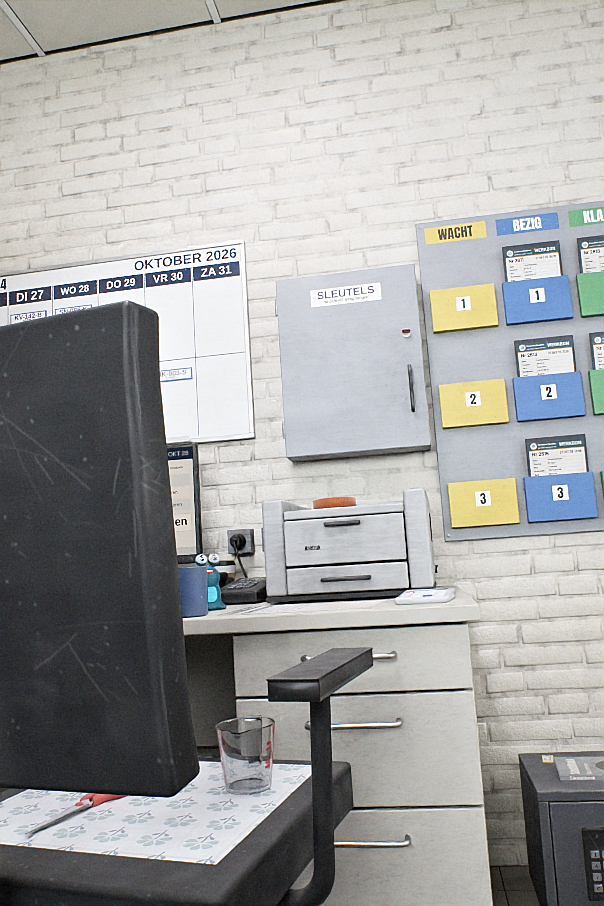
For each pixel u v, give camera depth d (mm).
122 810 922
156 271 2228
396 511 1565
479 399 2000
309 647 1291
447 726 1235
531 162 2102
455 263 2084
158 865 744
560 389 1969
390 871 1218
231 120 2278
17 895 726
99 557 668
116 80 2363
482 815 1207
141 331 675
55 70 2407
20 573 694
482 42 2177
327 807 816
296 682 760
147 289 2225
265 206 2219
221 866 732
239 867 727
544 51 2143
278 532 1609
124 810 922
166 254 2231
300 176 2213
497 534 1964
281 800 925
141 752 649
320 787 819
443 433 2024
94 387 672
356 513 1581
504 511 1949
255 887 733
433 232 2106
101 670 667
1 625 701
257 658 1303
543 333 2017
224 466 2128
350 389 1992
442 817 1217
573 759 1727
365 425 1972
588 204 2045
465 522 1962
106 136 2343
